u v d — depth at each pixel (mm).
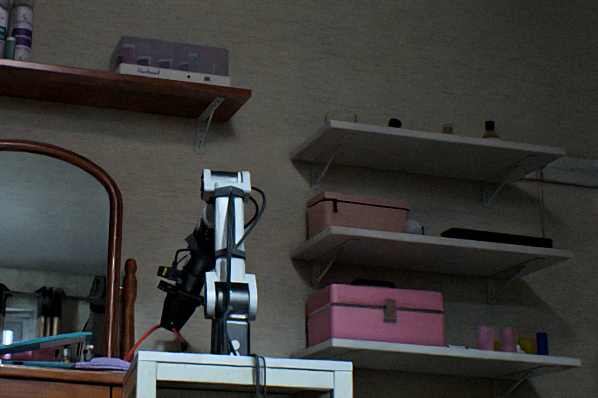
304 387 1999
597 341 3165
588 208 3276
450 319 3086
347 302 2797
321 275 2993
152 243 2961
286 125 3139
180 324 2621
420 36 3312
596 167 3298
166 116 3068
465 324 3092
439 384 3027
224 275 2217
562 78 3379
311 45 3225
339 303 2791
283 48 3203
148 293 2922
